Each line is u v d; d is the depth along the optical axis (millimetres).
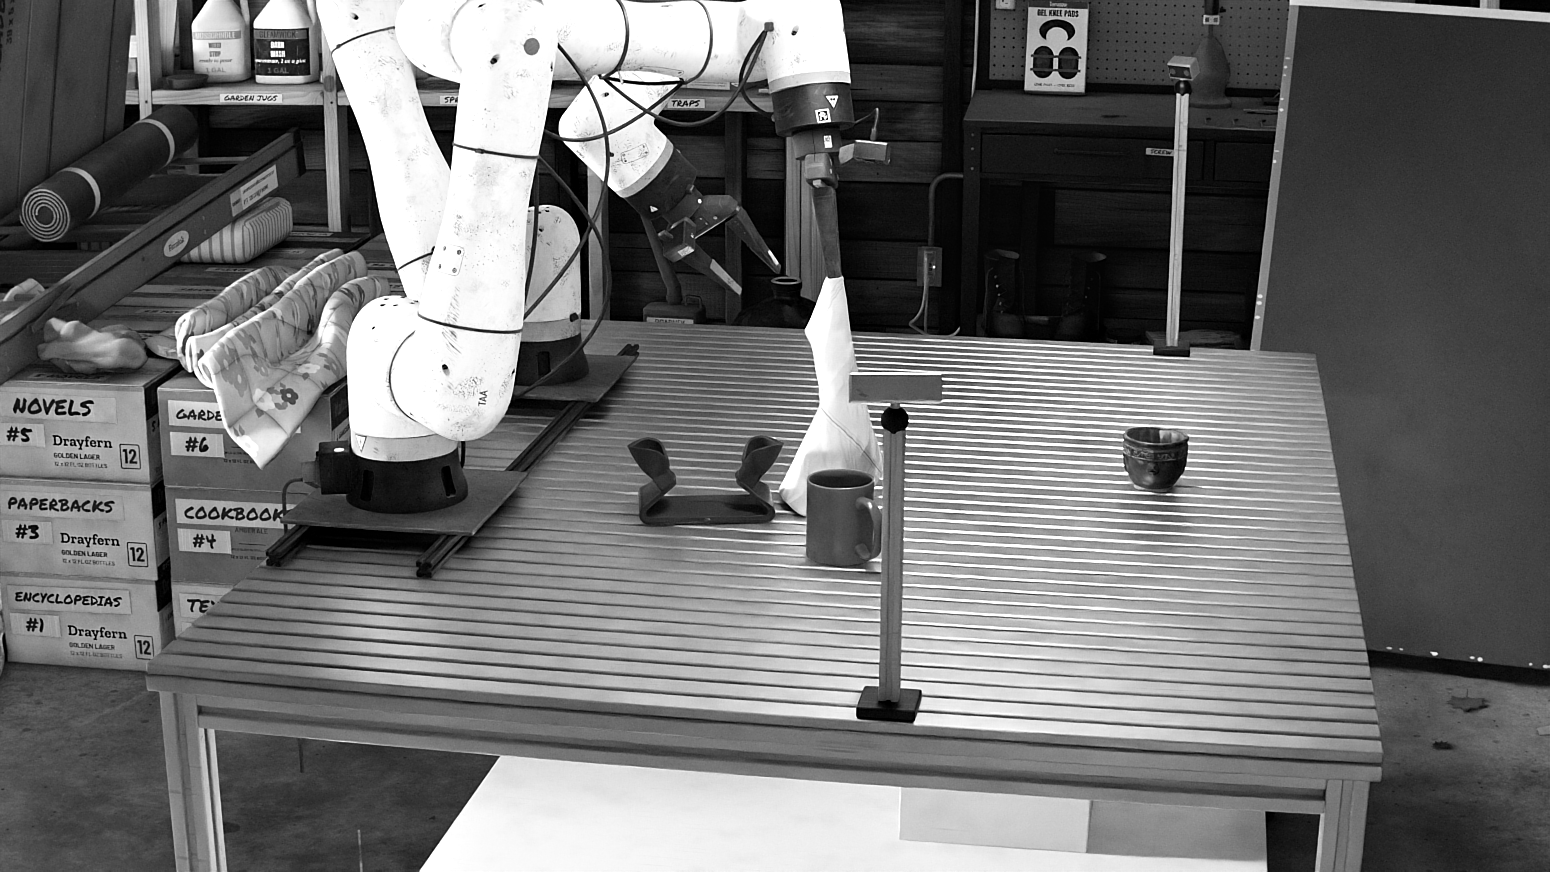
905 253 6860
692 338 3893
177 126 5545
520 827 3458
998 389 3600
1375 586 4613
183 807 2548
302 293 4781
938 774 2380
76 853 3853
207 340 4474
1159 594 2723
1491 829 3959
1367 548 4634
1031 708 2398
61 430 4528
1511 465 4582
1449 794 4101
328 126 6410
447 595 2712
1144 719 2369
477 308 2710
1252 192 6671
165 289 5279
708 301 6980
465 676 2478
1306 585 2755
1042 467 3204
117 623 4614
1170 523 2976
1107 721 2367
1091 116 5896
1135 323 6452
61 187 5002
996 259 6221
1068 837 3378
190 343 4467
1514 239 4676
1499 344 4641
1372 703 2404
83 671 4635
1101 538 2917
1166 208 6719
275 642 2562
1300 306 4781
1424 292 4710
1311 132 4853
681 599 2704
